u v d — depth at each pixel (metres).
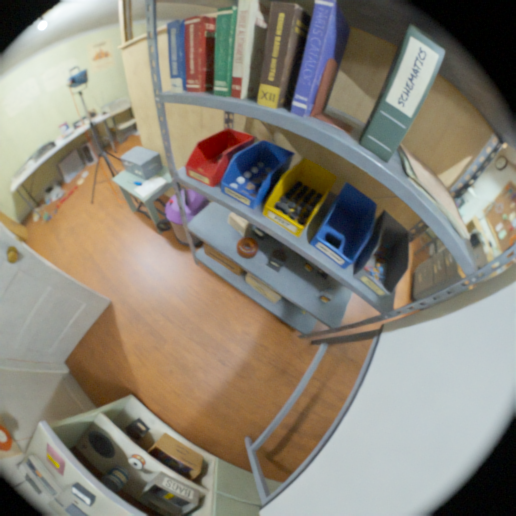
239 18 0.110
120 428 0.715
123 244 1.458
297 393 0.863
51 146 1.159
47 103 0.820
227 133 0.660
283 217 0.514
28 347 0.550
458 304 0.225
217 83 0.270
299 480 0.276
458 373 0.129
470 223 0.854
